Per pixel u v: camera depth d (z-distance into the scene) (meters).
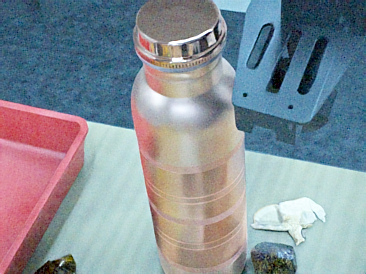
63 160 0.684
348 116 1.952
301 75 0.399
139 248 0.674
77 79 2.160
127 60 2.188
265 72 0.403
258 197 0.695
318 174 0.705
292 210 0.676
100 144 0.760
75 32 2.297
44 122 0.732
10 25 2.355
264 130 1.954
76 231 0.694
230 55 2.153
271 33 0.433
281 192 0.696
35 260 0.678
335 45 0.405
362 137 1.902
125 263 0.665
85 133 0.703
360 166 1.843
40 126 0.738
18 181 0.737
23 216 0.708
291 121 0.388
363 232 0.658
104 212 0.704
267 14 0.422
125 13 2.328
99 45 2.245
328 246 0.653
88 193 0.721
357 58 2.087
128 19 2.309
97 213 0.704
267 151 1.907
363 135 1.905
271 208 0.682
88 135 0.770
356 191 0.687
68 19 2.341
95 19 2.327
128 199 0.711
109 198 0.714
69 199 0.719
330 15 0.400
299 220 0.668
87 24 2.314
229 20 2.252
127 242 0.679
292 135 0.399
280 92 0.396
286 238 0.663
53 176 0.673
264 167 0.717
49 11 0.304
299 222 0.666
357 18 0.394
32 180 0.736
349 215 0.671
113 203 0.710
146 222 0.691
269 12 0.422
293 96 0.393
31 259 0.679
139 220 0.694
